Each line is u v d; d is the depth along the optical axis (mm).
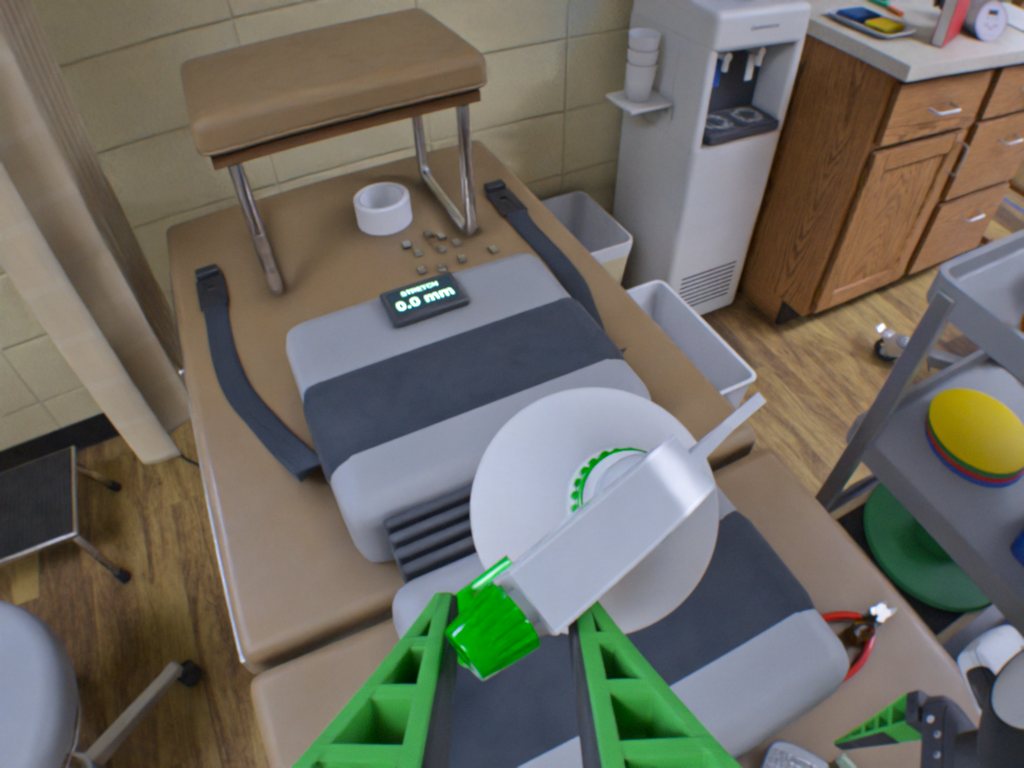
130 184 1369
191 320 1004
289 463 801
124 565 1537
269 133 814
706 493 135
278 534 745
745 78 1551
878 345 1941
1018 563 927
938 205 1839
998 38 1472
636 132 1743
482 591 119
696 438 822
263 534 745
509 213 1162
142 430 1186
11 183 796
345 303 1017
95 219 958
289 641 664
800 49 1468
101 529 1606
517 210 1167
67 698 843
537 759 469
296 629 669
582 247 1101
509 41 1542
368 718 104
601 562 121
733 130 1552
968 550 926
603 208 2077
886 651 628
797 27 1411
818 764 549
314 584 702
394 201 1181
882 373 1903
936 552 1215
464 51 872
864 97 1446
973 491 1022
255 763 1232
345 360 757
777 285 1986
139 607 1462
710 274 1931
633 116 1727
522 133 1749
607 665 120
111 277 1033
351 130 874
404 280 1051
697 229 1762
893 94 1393
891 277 1988
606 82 1747
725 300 2065
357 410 702
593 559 121
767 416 1805
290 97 800
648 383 887
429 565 599
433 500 643
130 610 1456
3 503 1392
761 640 524
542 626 119
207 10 1200
